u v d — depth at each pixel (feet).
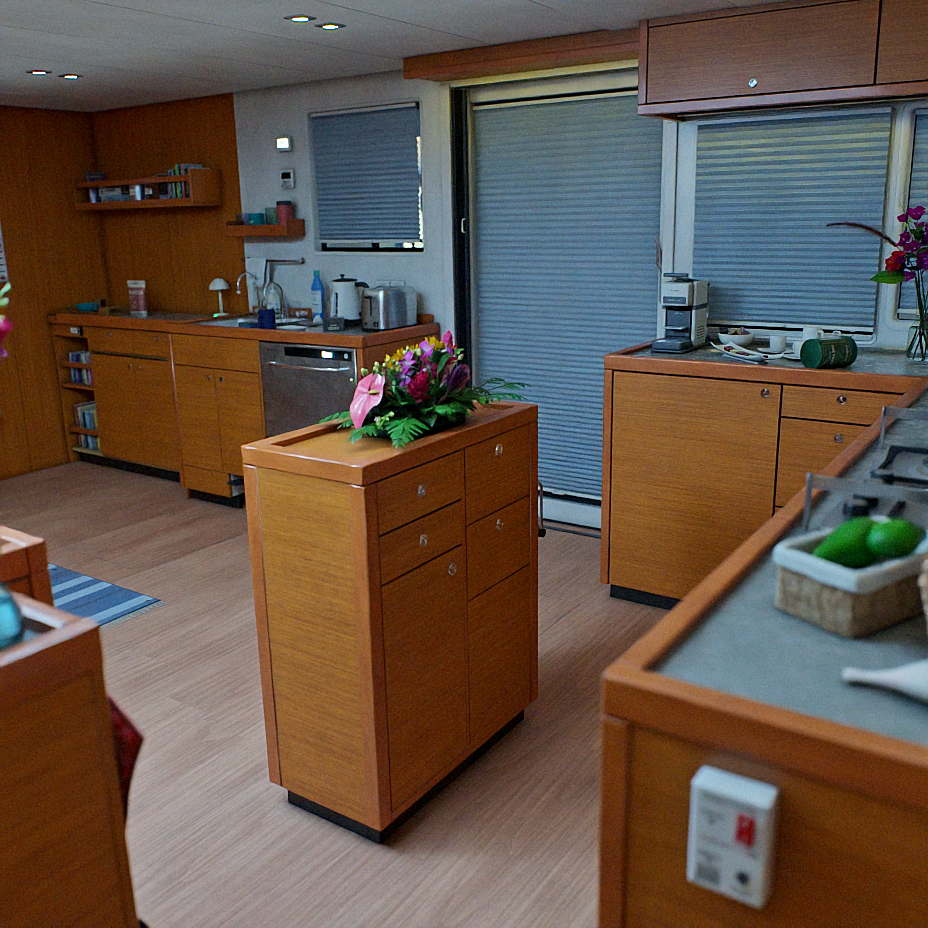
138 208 17.619
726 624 3.823
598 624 10.801
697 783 3.104
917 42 8.927
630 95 12.325
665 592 11.003
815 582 3.753
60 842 3.657
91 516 15.185
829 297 10.992
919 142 10.268
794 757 2.987
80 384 18.029
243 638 10.641
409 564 6.788
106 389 17.353
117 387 17.144
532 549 8.313
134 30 10.448
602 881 3.549
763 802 2.986
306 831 7.257
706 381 10.146
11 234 17.044
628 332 13.102
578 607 11.279
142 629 10.929
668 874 3.384
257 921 6.326
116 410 17.318
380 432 7.200
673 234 11.958
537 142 13.268
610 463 11.050
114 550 13.586
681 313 11.272
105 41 11.032
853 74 9.306
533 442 8.080
